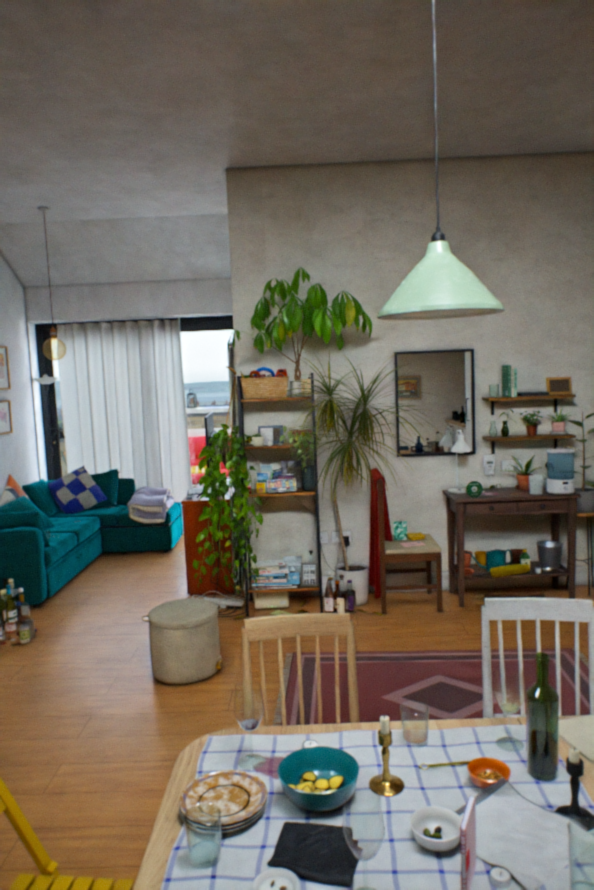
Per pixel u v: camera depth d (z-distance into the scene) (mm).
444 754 1718
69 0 2721
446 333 5083
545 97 3908
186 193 5593
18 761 3109
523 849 1363
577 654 2407
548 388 4999
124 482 7237
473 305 1674
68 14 2824
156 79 3464
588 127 4434
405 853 1371
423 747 1754
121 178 5109
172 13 2850
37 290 7250
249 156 4727
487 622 2452
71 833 2593
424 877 1304
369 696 3581
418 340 5091
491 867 1322
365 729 1856
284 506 5235
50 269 6992
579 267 5022
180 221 6400
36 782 2938
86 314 7271
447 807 1509
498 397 4968
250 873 1335
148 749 3164
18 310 7100
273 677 3868
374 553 5004
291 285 4819
